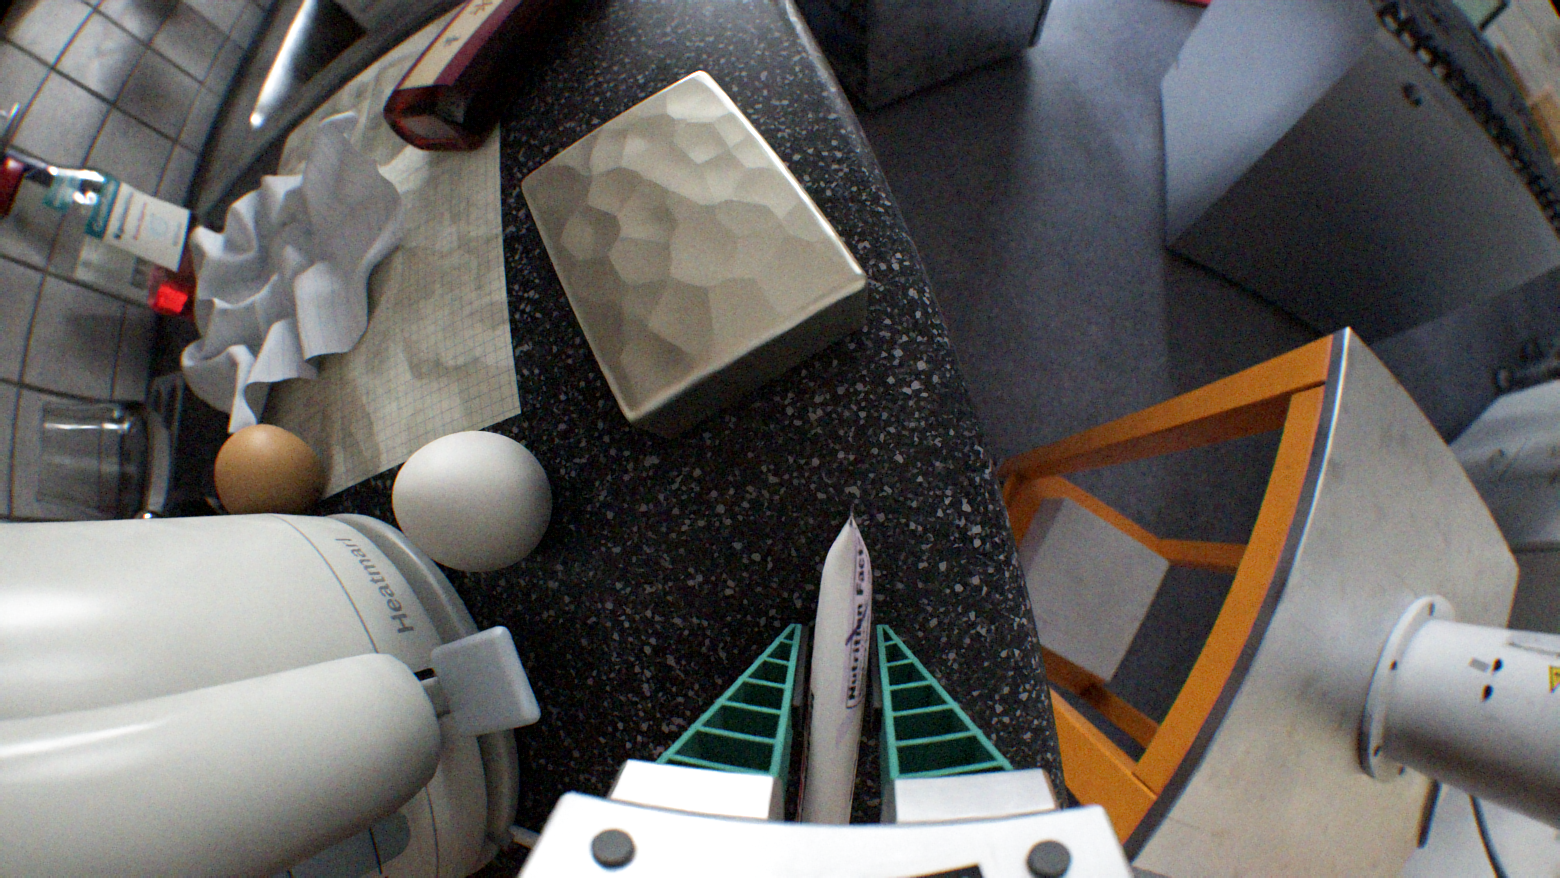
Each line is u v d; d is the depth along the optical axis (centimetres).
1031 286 109.3
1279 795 16.3
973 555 14.9
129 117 16.0
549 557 16.6
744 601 15.6
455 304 18.2
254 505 13.7
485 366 17.7
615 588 16.2
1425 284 53.3
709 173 13.5
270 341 17.3
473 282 18.2
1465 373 82.5
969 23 95.1
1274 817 16.1
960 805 7.0
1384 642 16.0
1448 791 27.6
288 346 18.0
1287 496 20.6
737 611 15.6
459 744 12.9
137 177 19.3
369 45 22.8
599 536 16.4
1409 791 13.4
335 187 18.9
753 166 13.4
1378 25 22.6
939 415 15.5
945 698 10.1
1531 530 24.3
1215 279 103.1
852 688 11.0
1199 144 85.6
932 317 16.1
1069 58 114.4
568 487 16.7
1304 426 20.9
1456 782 7.6
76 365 15.2
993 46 106.5
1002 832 5.5
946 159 115.1
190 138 25.2
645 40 18.8
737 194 13.3
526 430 17.2
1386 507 17.0
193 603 6.9
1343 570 17.3
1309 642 17.2
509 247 18.2
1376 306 70.9
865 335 16.1
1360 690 16.0
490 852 14.4
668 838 5.8
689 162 13.7
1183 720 20.8
